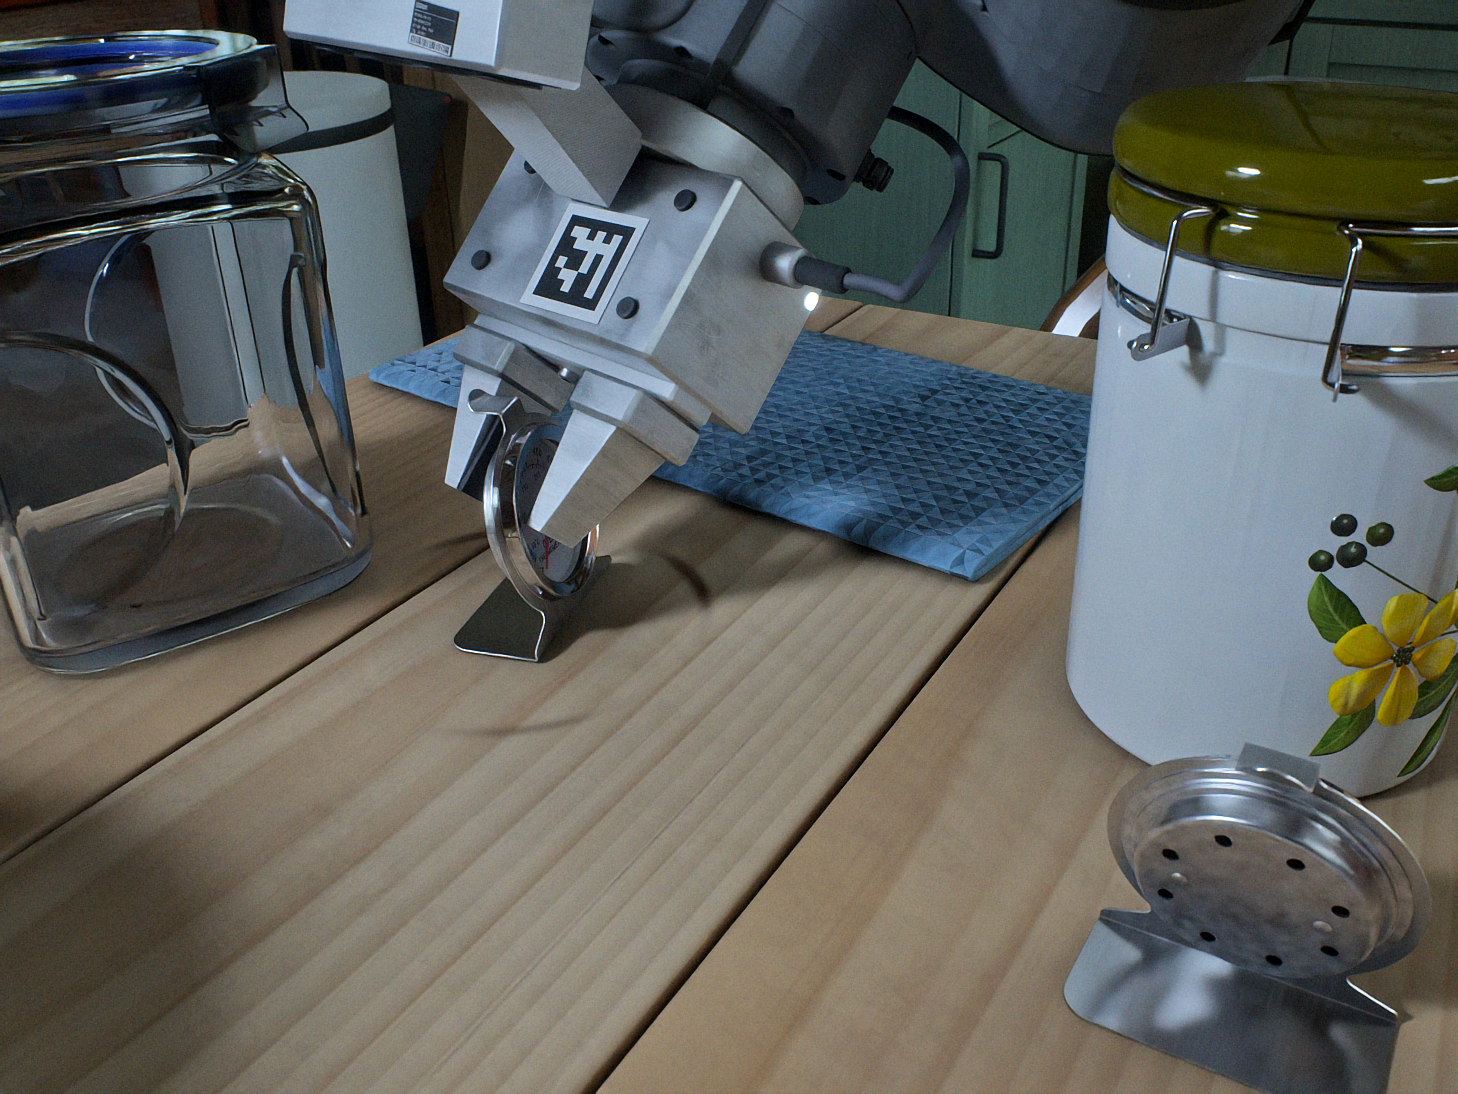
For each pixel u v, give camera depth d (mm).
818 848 303
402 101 1797
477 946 278
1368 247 245
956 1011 259
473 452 384
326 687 366
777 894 290
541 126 329
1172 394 283
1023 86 385
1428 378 258
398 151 1819
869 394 532
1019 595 402
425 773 331
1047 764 328
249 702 364
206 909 289
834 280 341
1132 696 320
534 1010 262
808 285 350
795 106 351
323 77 1752
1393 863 226
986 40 383
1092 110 377
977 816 311
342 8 309
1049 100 382
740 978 268
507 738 343
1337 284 251
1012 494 446
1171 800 244
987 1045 252
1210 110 281
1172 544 296
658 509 460
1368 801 312
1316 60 2288
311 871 300
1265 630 290
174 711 357
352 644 386
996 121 1595
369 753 339
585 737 343
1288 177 246
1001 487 451
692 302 341
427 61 291
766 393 376
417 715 353
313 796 324
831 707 352
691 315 342
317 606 406
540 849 305
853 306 656
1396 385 258
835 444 494
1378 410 261
